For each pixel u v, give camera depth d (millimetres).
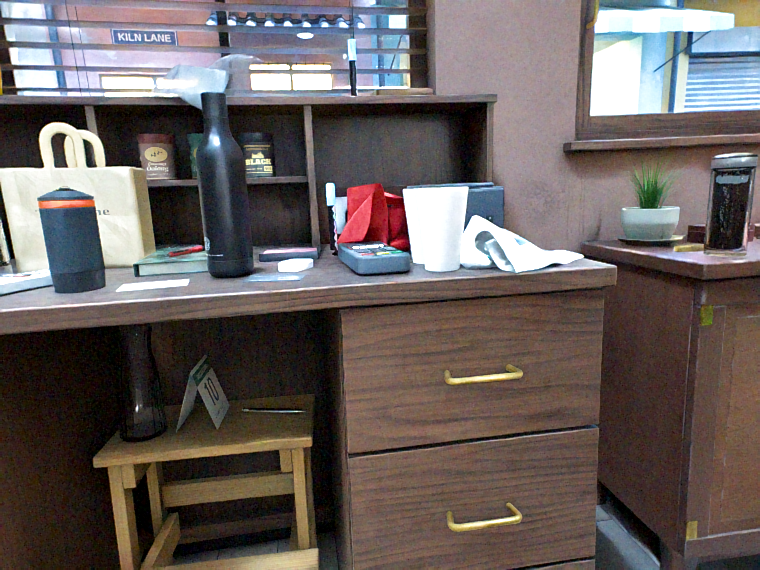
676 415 1086
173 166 1071
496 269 747
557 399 771
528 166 1310
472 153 1220
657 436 1149
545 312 741
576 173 1336
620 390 1267
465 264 779
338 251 898
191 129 1144
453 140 1250
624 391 1251
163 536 1059
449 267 739
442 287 699
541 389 764
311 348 1273
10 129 1086
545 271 722
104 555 1032
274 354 1260
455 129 1246
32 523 782
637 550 1289
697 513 1089
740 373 1047
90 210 695
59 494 866
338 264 861
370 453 741
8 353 745
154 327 1198
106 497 1055
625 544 1310
